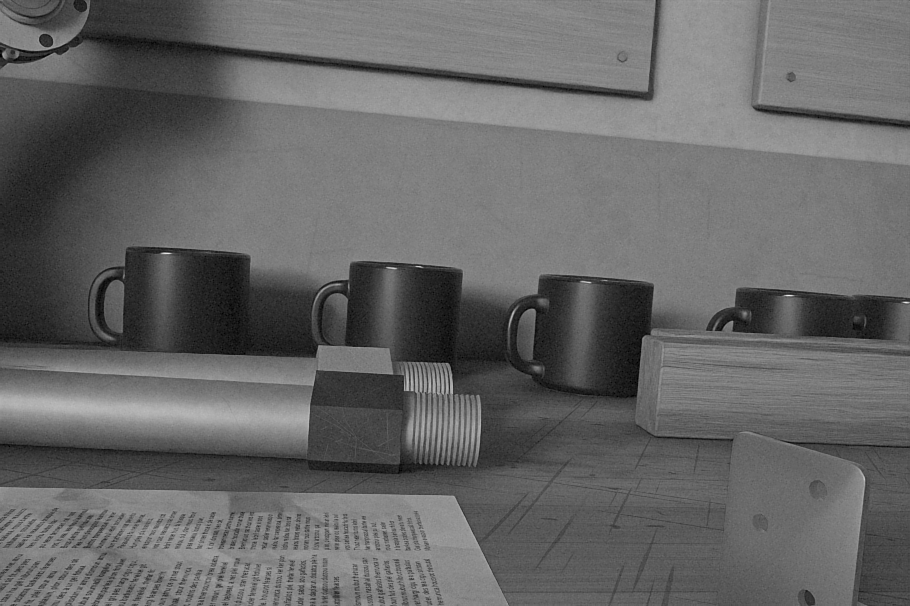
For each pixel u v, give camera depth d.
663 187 0.779
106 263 0.703
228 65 0.707
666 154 0.777
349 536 0.285
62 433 0.345
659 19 0.766
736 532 0.222
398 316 0.598
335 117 0.724
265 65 0.712
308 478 0.351
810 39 0.771
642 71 0.747
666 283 0.788
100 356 0.417
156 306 0.570
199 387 0.355
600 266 0.776
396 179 0.737
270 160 0.718
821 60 0.775
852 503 0.192
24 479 0.323
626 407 0.572
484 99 0.746
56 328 0.701
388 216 0.739
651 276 0.785
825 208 0.809
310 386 0.365
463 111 0.744
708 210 0.789
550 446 0.440
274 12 0.690
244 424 0.349
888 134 0.815
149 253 0.569
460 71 0.722
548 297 0.613
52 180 0.690
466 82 0.742
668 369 0.476
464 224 0.751
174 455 0.371
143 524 0.282
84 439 0.347
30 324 0.697
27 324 0.697
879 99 0.788
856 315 0.683
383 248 0.741
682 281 0.791
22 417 0.341
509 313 0.614
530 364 0.619
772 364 0.485
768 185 0.797
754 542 0.217
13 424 0.342
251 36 0.689
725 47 0.779
